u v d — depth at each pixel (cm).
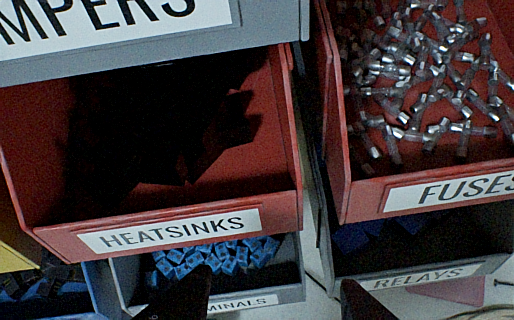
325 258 29.4
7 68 11.6
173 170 20.6
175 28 11.0
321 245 30.8
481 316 47.9
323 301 51.4
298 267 30.4
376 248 32.5
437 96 23.6
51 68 11.8
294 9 11.1
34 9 10.1
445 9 26.7
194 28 11.1
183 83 24.6
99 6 10.2
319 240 31.7
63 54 11.3
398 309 50.2
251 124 24.3
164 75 24.3
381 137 23.3
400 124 23.5
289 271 32.3
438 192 19.7
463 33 24.5
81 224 18.8
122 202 22.9
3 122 17.9
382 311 13.5
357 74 24.0
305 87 39.3
